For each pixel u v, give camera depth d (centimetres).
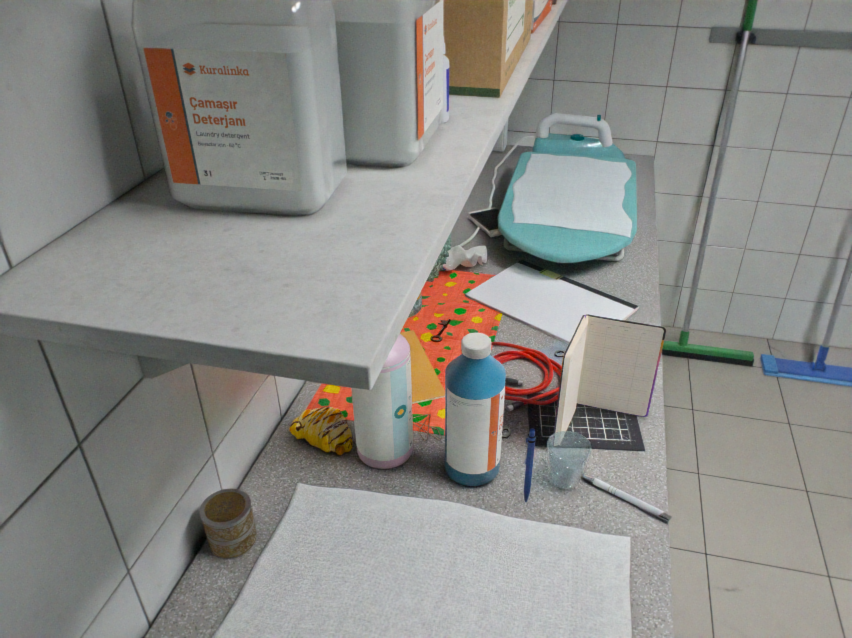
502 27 95.5
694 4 235.0
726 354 278.6
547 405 119.7
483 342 94.1
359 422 103.8
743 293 286.8
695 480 228.8
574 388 111.7
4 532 62.4
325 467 108.2
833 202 259.0
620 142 265.5
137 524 82.3
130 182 73.1
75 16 62.7
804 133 248.6
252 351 49.8
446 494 103.5
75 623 73.6
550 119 206.3
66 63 62.4
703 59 243.3
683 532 211.3
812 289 278.9
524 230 158.5
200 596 89.4
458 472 103.5
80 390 69.7
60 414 67.4
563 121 205.7
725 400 262.2
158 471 85.2
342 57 72.5
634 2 238.9
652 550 95.0
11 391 61.1
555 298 147.4
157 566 87.7
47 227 62.7
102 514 75.7
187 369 88.6
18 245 59.8
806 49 234.3
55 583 69.8
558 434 109.6
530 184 180.4
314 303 54.9
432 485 105.0
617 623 85.4
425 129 79.7
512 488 104.4
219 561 93.9
